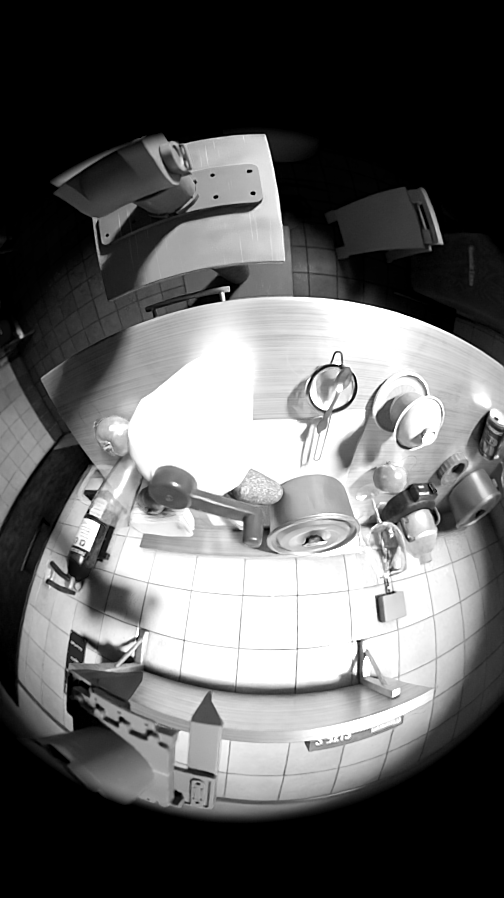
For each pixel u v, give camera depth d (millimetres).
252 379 260
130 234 90
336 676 295
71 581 435
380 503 462
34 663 237
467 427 238
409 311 590
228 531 614
